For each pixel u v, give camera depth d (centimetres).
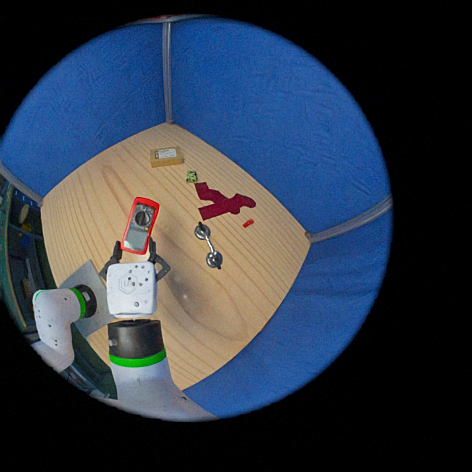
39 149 35.2
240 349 33.5
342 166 24.8
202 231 51.3
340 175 27.4
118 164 67.4
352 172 21.7
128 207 56.2
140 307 16.8
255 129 48.6
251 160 62.7
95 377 46.7
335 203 34.8
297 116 29.2
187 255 49.2
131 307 16.5
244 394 11.4
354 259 20.2
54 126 34.7
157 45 30.1
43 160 41.7
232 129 57.6
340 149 22.1
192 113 69.4
